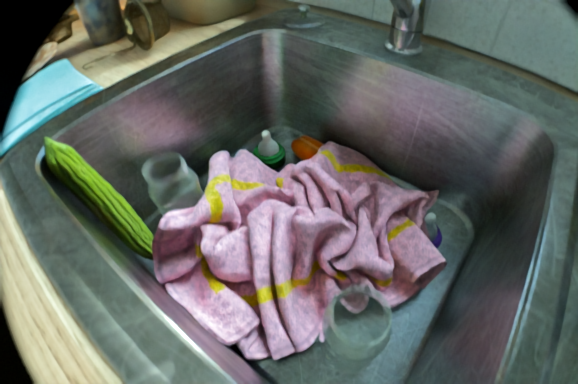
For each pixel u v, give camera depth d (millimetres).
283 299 302
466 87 323
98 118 293
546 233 200
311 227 301
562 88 350
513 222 274
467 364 188
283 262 309
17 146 250
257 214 336
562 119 296
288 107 508
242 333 300
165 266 337
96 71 348
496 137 334
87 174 271
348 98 426
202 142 432
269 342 296
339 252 315
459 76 339
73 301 159
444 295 350
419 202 355
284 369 298
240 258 332
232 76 421
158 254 341
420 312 338
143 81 320
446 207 436
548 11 301
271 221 346
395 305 323
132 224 320
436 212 429
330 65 408
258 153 467
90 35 443
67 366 140
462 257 382
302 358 305
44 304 160
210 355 160
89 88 307
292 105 502
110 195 295
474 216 408
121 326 154
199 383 139
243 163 411
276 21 437
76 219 202
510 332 161
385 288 336
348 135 471
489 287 238
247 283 344
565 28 300
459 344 224
